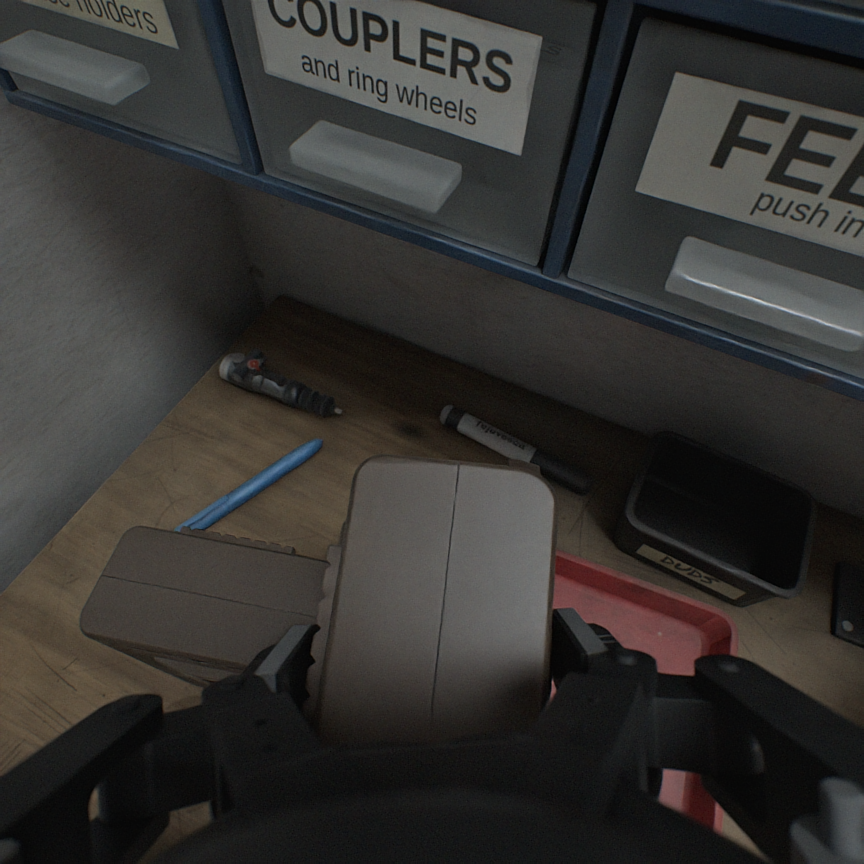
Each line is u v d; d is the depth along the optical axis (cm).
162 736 10.4
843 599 39.4
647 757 10.8
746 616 39.0
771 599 39.8
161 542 25.6
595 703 8.6
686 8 11.7
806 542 36.1
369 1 14.4
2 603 36.8
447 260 41.8
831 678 37.1
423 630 12.8
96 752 9.0
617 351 41.7
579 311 40.3
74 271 36.3
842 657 37.8
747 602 37.7
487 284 42.0
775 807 8.6
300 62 16.6
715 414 42.5
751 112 12.8
